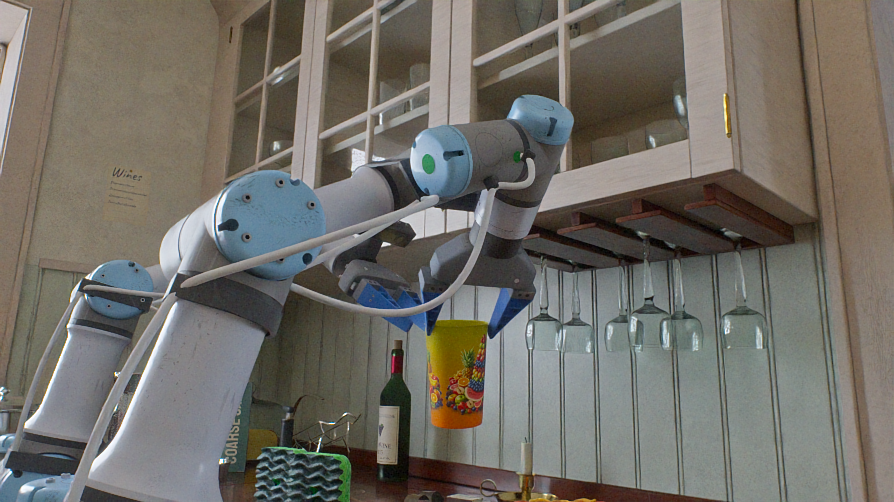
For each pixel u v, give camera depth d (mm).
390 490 1324
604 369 1235
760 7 936
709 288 1112
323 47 1592
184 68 2045
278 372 2126
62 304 1711
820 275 990
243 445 1541
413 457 1556
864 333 919
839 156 983
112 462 367
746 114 830
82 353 760
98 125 1838
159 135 1958
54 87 1747
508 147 572
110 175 1841
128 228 1856
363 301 843
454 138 539
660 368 1152
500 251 676
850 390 911
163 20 2018
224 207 405
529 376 1367
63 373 752
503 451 1379
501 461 1379
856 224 950
